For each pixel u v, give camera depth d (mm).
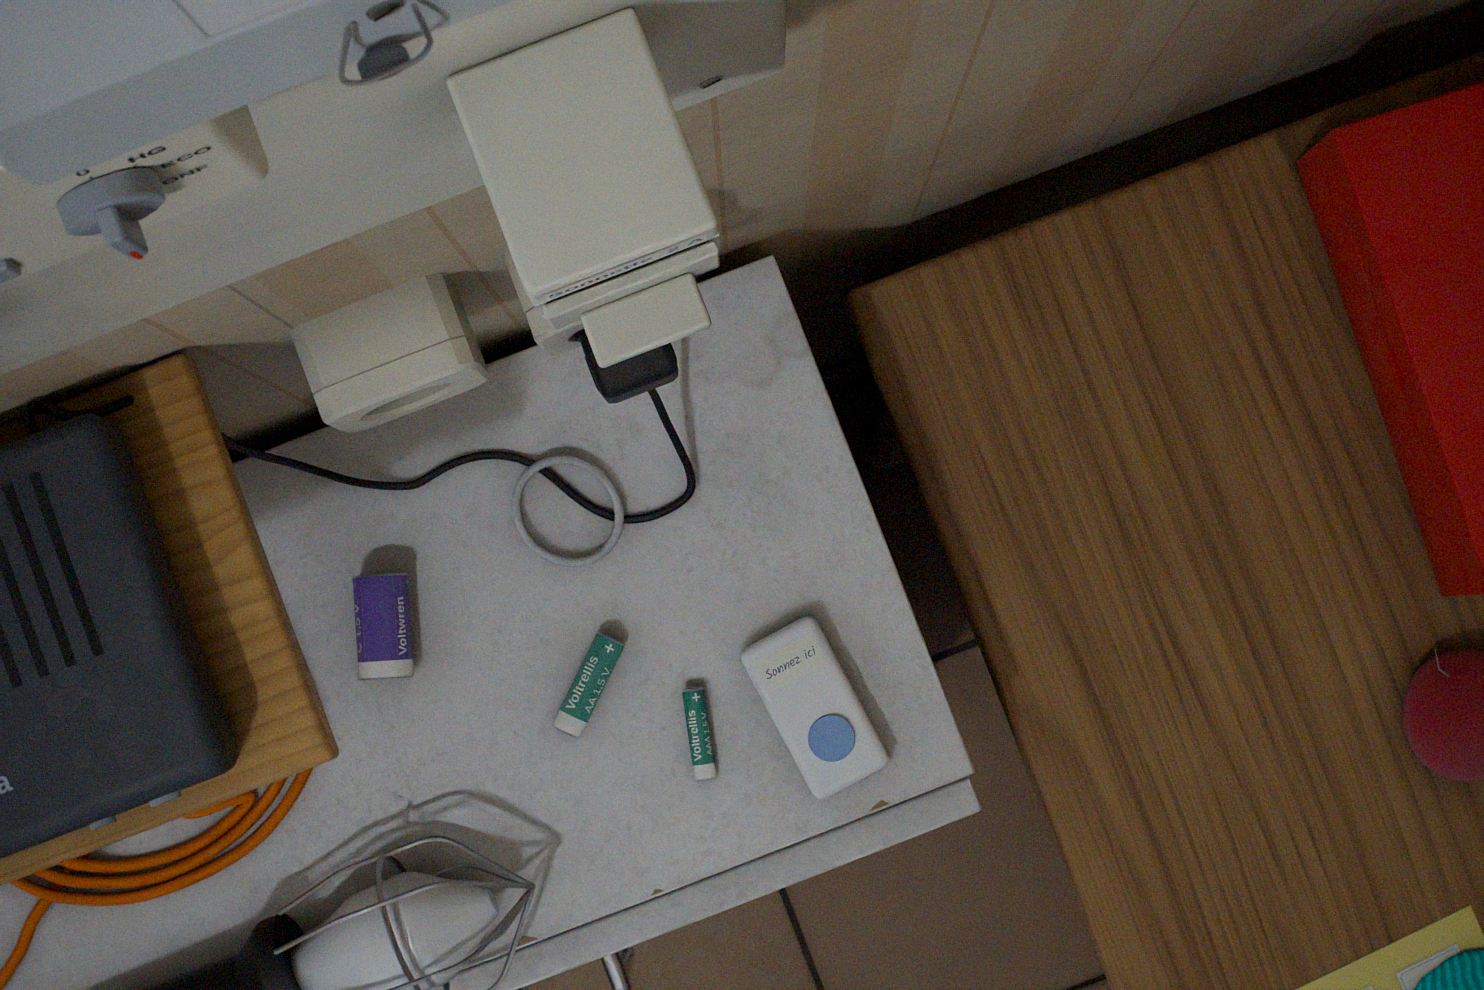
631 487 1134
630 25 609
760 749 1127
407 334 935
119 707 842
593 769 1126
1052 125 1157
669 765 1126
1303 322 1229
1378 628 1220
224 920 1122
